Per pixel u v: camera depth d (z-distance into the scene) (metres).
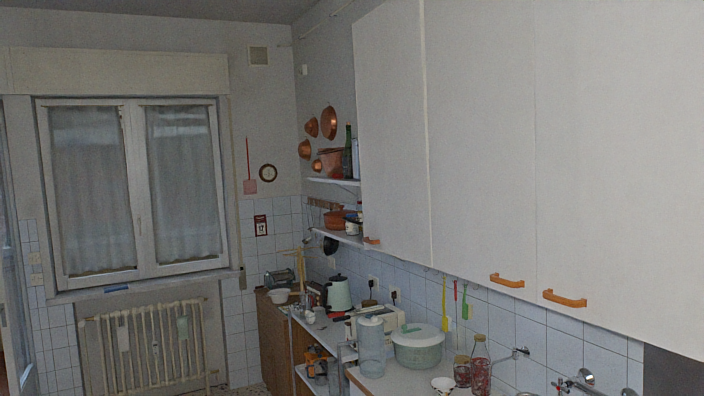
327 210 3.419
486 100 1.359
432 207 1.653
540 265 1.233
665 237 0.935
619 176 1.011
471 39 1.392
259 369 3.878
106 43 3.246
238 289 3.755
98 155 3.370
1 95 3.019
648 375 1.332
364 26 1.979
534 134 1.212
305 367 2.914
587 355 1.513
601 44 1.020
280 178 3.840
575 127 1.099
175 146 3.543
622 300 1.031
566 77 1.108
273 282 3.590
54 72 3.087
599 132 1.044
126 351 3.577
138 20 3.318
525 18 1.202
